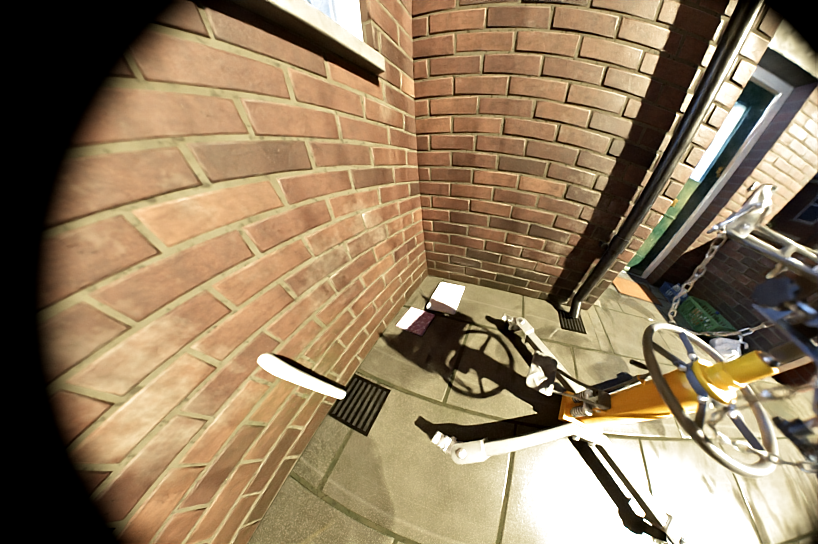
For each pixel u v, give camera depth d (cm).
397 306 87.3
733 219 12.9
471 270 105.7
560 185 57.9
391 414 51.5
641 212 48.0
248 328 22.9
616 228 61.9
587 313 101.0
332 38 13.4
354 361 60.3
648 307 113.0
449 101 43.9
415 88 41.3
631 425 48.8
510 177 61.4
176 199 9.2
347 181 37.3
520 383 64.8
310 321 38.5
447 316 91.0
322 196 32.3
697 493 25.4
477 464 41.9
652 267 144.5
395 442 44.6
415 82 39.8
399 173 56.4
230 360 19.8
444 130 52.4
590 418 42.1
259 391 25.3
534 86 35.1
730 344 67.0
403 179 60.2
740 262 73.6
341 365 53.1
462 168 63.3
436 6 20.6
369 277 60.0
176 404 10.8
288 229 27.2
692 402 18.0
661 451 39.3
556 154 49.9
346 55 18.3
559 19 19.1
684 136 26.4
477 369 68.9
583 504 31.3
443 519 29.6
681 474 31.5
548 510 31.2
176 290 11.4
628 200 52.2
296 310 33.8
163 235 8.9
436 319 88.6
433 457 42.6
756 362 11.0
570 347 79.7
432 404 56.1
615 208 56.2
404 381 61.8
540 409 56.5
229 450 17.2
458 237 90.5
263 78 11.0
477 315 93.2
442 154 60.1
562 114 39.3
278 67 11.7
